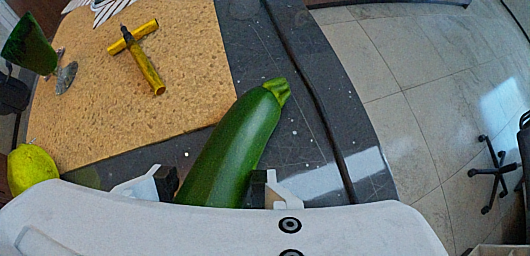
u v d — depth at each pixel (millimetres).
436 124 967
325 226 65
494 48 1212
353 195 137
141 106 171
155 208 69
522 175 742
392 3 1344
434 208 804
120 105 173
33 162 105
